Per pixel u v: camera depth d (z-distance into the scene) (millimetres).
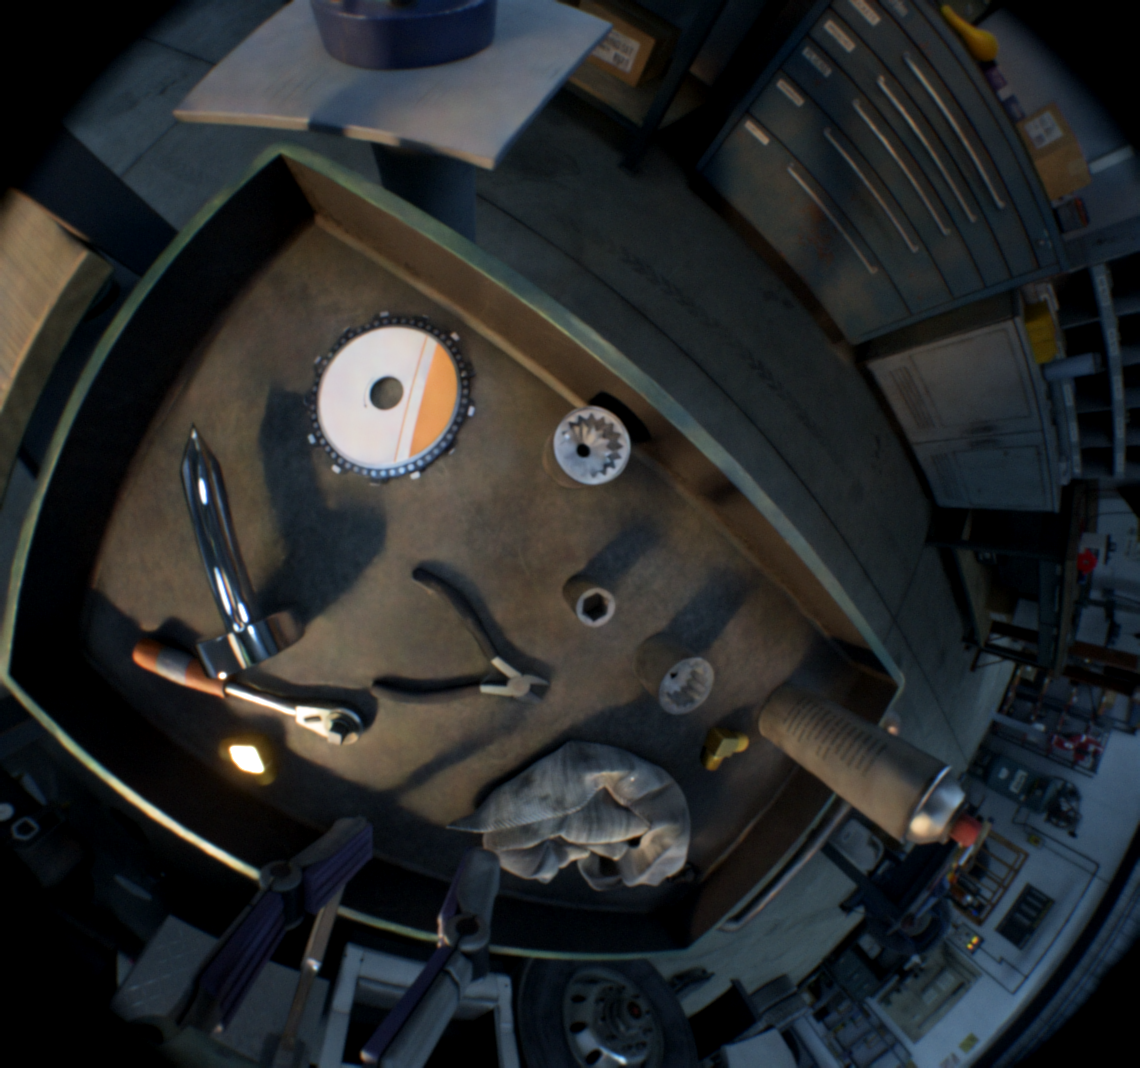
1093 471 759
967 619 2136
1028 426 808
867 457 1424
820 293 1093
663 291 1054
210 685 145
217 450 151
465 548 204
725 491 200
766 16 438
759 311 1174
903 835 131
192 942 317
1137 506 660
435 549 199
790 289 1215
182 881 655
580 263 968
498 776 222
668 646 223
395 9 87
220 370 145
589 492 222
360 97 130
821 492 1332
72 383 235
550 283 950
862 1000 1971
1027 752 2738
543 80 166
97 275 65
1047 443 772
